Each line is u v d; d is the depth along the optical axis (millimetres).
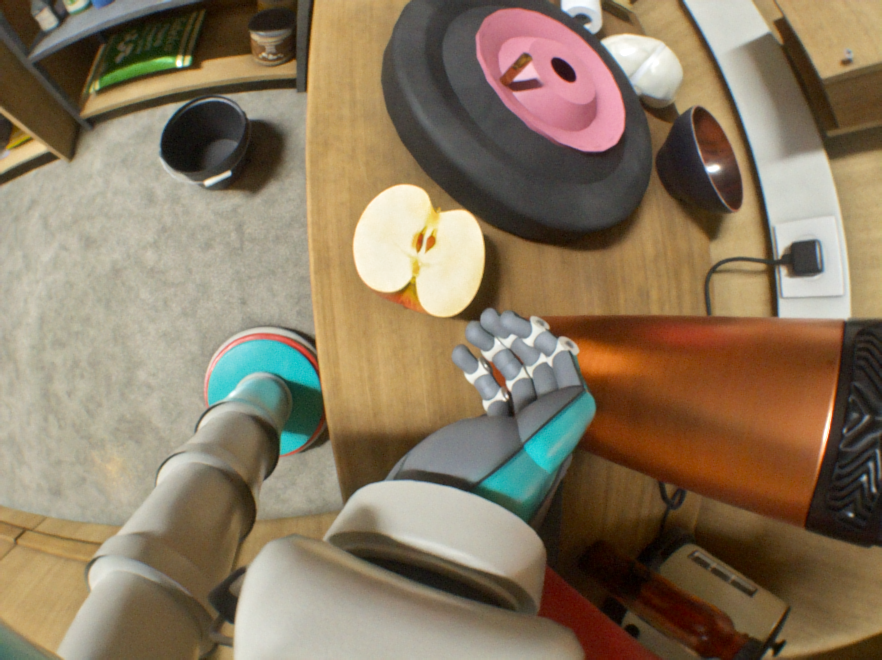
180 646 109
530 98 194
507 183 191
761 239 296
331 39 198
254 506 351
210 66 795
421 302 184
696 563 258
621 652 101
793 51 136
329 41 198
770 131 221
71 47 466
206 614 150
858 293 169
